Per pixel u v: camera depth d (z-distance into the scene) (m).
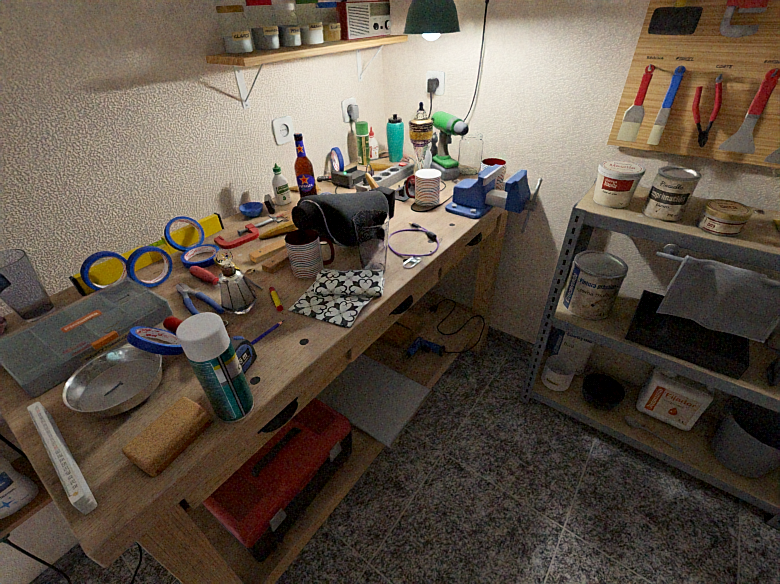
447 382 1.772
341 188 1.393
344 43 1.191
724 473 1.299
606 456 1.464
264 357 0.734
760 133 1.000
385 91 1.637
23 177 0.824
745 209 0.953
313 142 1.430
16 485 0.870
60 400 0.669
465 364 1.855
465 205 1.211
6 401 0.671
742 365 1.082
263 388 0.675
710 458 1.342
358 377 1.448
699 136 1.050
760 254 0.914
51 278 0.925
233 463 0.721
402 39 1.381
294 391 0.704
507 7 1.220
